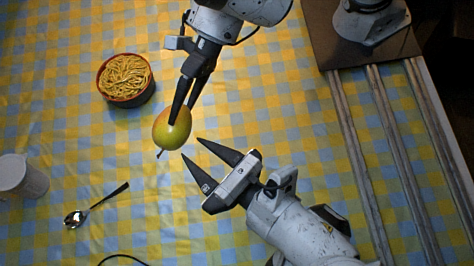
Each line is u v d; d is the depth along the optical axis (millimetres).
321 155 1045
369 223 940
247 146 1071
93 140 1115
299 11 1239
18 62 1245
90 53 1237
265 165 1046
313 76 1142
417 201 950
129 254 981
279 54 1181
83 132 1127
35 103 1179
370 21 1057
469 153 1853
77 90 1186
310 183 1017
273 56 1180
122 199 1039
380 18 1062
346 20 1098
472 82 1968
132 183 1055
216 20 686
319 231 605
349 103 1099
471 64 1851
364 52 1119
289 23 1223
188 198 1026
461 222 939
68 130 1134
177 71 1185
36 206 1050
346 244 603
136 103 1110
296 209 634
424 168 1009
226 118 1110
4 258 1001
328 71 1110
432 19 2167
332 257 494
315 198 1001
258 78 1153
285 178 625
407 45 1117
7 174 950
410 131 1052
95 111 1152
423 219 933
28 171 965
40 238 1015
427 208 969
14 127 1152
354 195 996
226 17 686
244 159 656
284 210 629
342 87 1087
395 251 936
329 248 589
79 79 1201
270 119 1098
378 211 946
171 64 1197
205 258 963
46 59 1241
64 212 1037
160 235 994
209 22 690
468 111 1937
